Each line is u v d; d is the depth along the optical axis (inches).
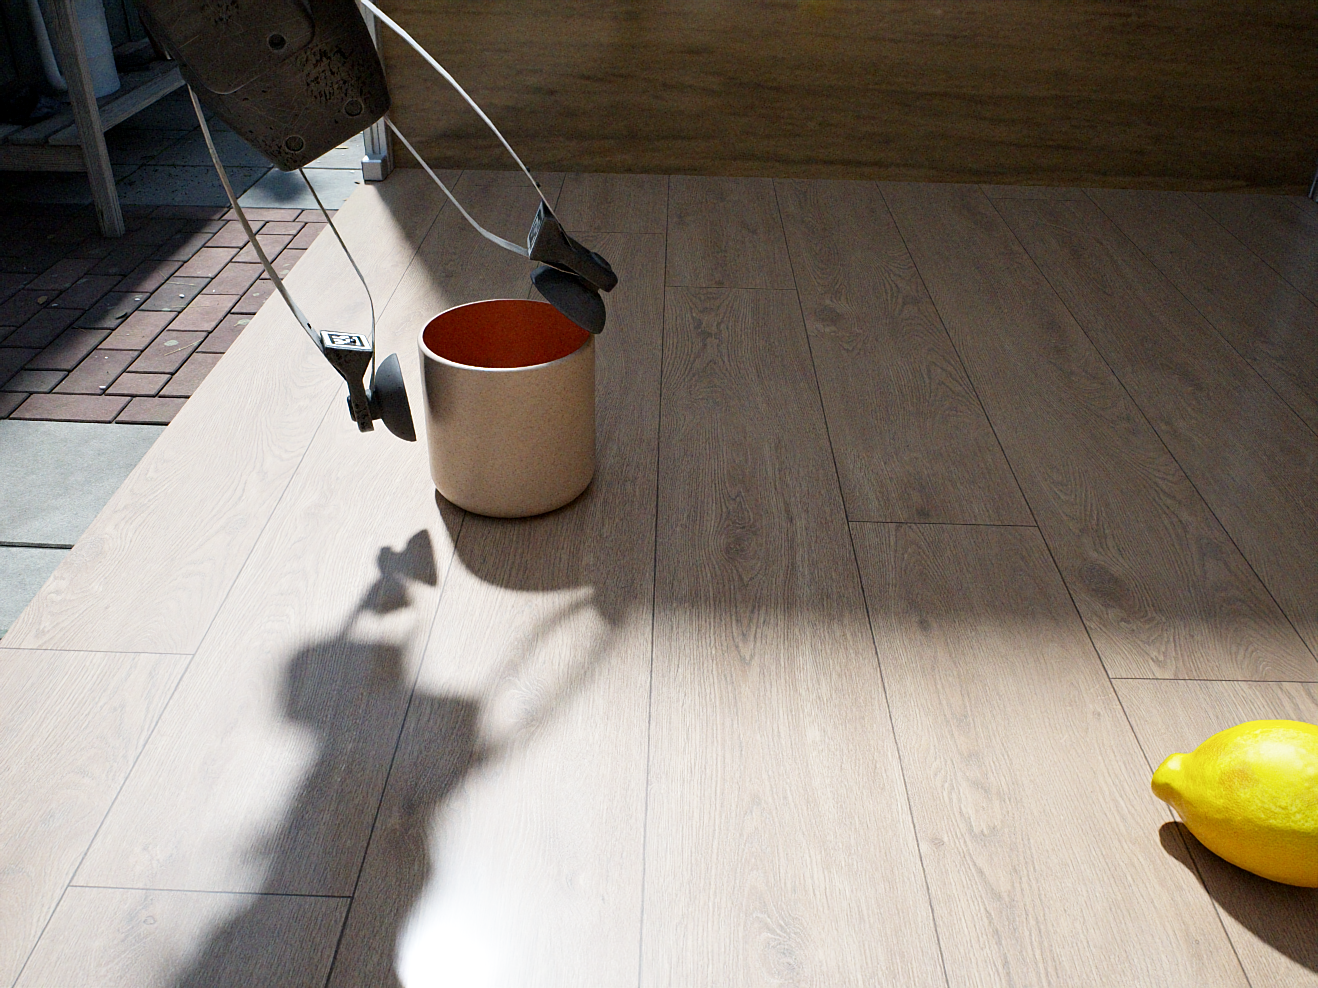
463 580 19.40
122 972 12.91
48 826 14.67
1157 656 18.08
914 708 16.96
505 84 37.77
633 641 18.13
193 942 13.28
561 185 38.04
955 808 15.31
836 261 32.59
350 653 17.73
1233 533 21.13
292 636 18.04
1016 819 15.17
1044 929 13.70
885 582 19.61
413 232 33.89
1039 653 18.09
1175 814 15.28
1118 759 16.14
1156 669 17.81
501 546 20.27
